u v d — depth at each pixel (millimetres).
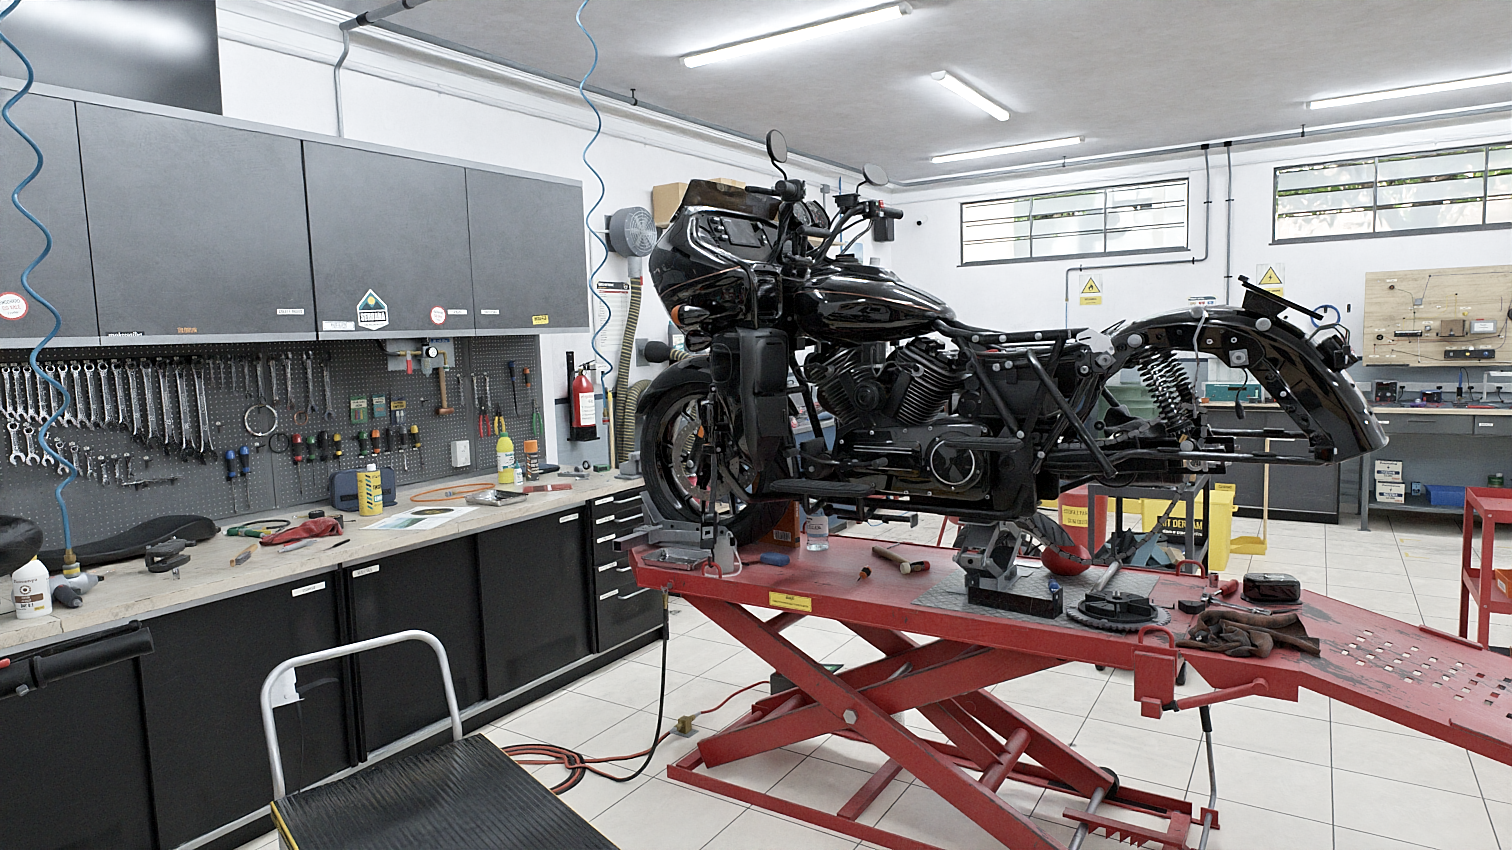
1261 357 2132
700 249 2670
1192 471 2244
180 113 2926
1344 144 6650
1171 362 2509
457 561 3424
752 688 3862
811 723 2869
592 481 4216
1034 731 2914
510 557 3611
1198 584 2637
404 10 3733
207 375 3368
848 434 2721
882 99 5446
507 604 3604
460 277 3896
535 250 4264
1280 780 2956
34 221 1537
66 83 2831
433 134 4222
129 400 3149
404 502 3823
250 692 2737
